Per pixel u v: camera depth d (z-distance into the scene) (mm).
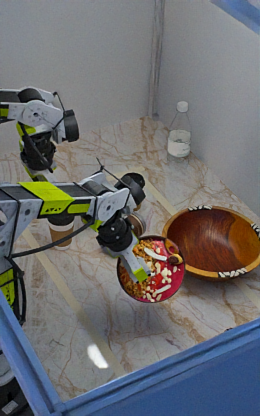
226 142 1857
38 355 1454
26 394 555
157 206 1843
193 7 1806
